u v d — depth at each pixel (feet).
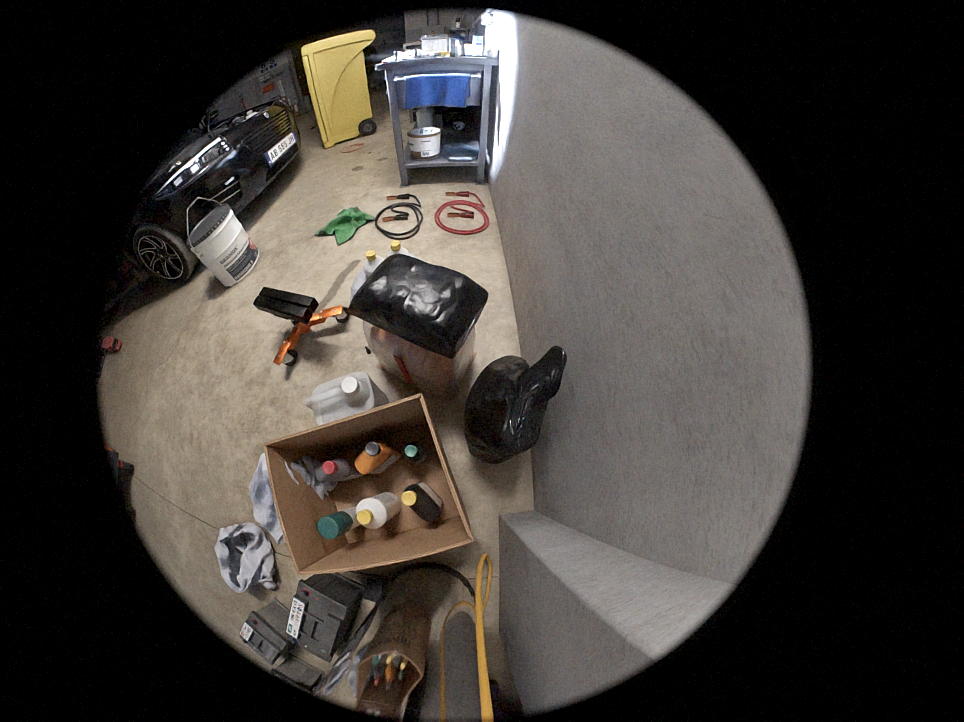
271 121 3.209
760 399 0.346
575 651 0.477
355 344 3.160
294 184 5.113
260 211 4.712
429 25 5.711
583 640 0.468
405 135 6.074
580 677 0.357
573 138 1.137
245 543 2.106
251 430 2.706
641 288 0.903
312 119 9.202
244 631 1.120
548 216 1.848
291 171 5.580
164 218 2.208
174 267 3.459
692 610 0.252
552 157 1.517
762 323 0.333
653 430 0.848
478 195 4.406
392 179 4.750
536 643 0.830
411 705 0.360
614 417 1.161
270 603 1.701
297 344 3.174
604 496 1.170
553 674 0.525
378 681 0.489
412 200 4.351
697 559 0.433
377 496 2.058
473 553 2.250
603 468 1.224
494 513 2.418
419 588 1.594
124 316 3.870
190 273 3.792
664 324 0.783
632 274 0.952
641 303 0.918
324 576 1.930
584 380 1.510
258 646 1.068
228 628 1.368
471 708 0.398
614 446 1.140
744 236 0.332
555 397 2.007
